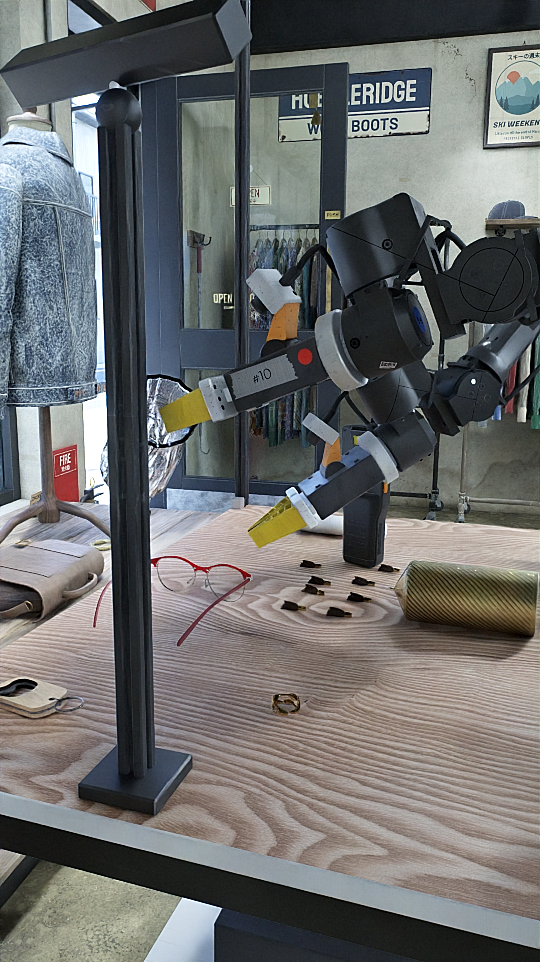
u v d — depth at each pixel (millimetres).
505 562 1045
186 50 406
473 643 776
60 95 468
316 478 877
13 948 1311
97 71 442
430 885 440
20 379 1908
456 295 527
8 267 1787
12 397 1914
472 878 445
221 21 390
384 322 556
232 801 516
